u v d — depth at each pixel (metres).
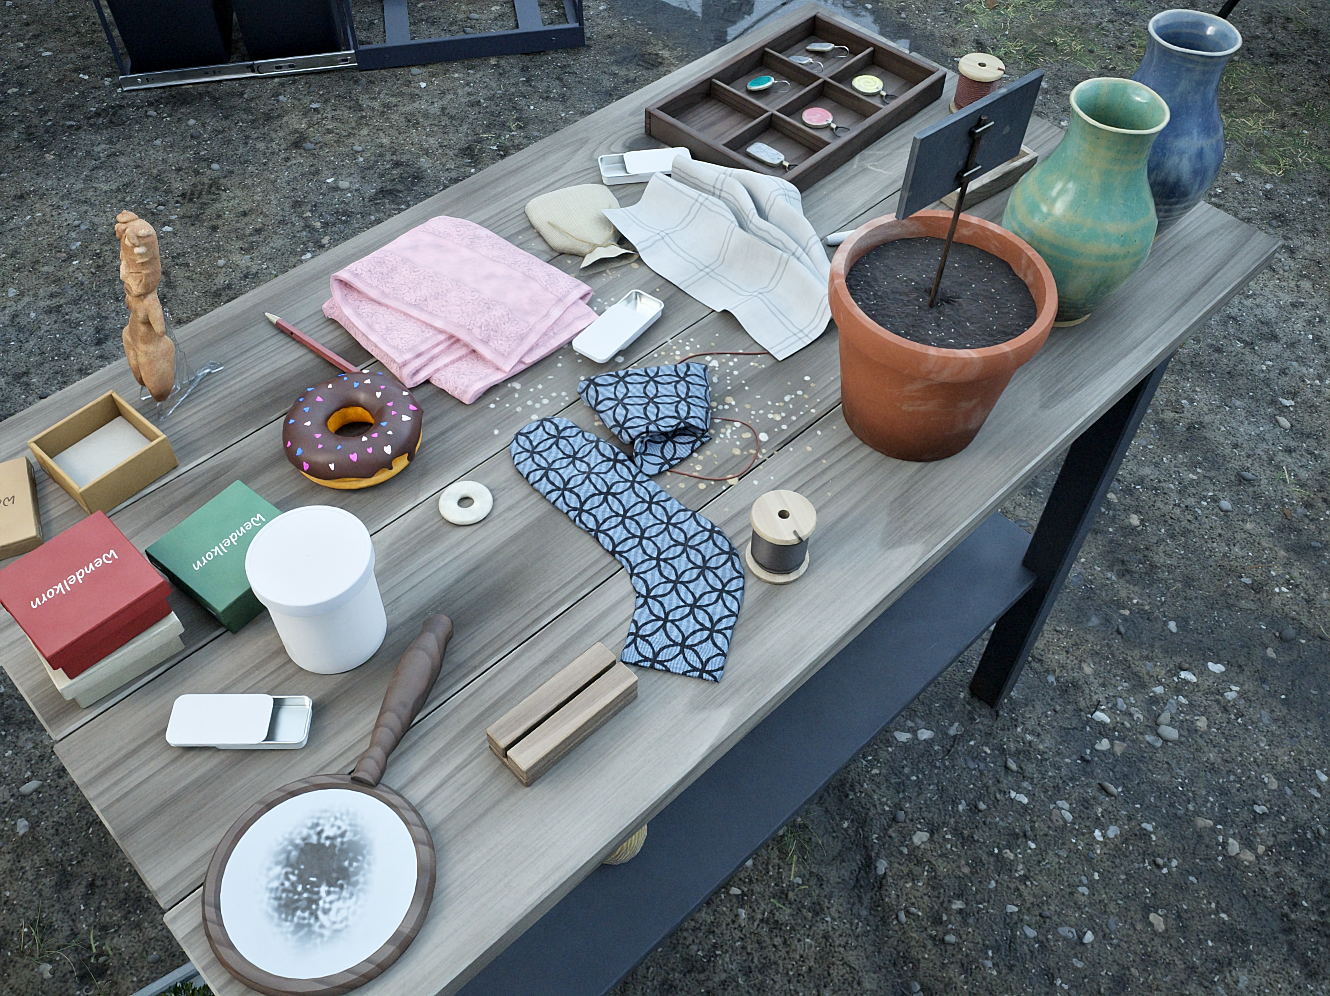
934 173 0.702
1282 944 1.407
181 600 0.787
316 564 0.704
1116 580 1.738
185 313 2.068
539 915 0.679
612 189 1.072
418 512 0.837
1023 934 1.411
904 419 0.829
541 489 0.846
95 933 1.395
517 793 0.705
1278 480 1.864
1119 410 1.163
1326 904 1.438
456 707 0.741
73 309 2.070
